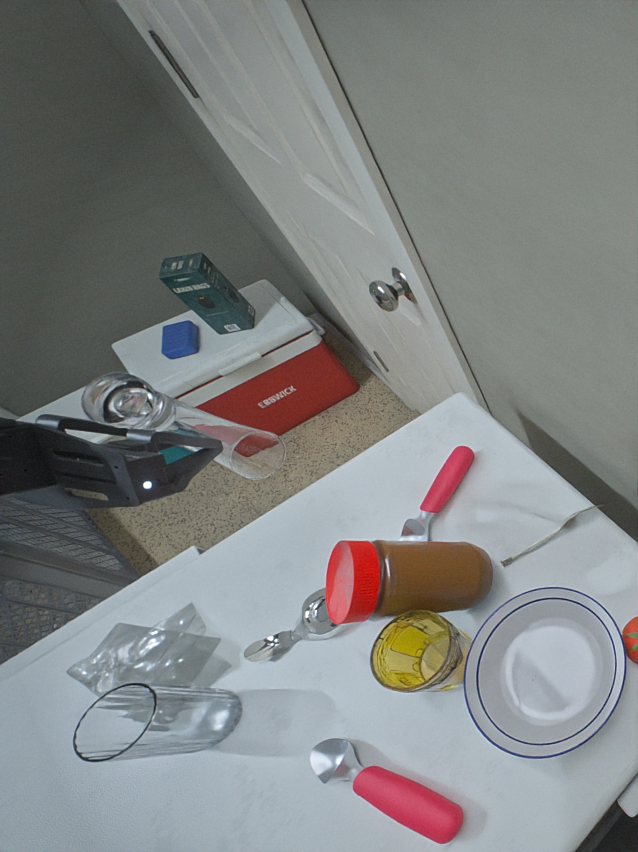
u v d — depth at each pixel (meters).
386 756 0.439
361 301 1.120
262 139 0.814
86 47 1.155
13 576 1.104
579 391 0.534
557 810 0.420
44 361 1.446
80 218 1.320
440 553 0.443
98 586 1.268
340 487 0.596
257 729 0.448
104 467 0.286
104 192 1.323
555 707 0.454
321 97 0.463
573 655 0.481
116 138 1.278
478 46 0.286
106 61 1.189
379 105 0.421
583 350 0.458
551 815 0.418
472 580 0.461
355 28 0.366
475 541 0.560
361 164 0.505
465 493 0.595
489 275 0.497
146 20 0.789
